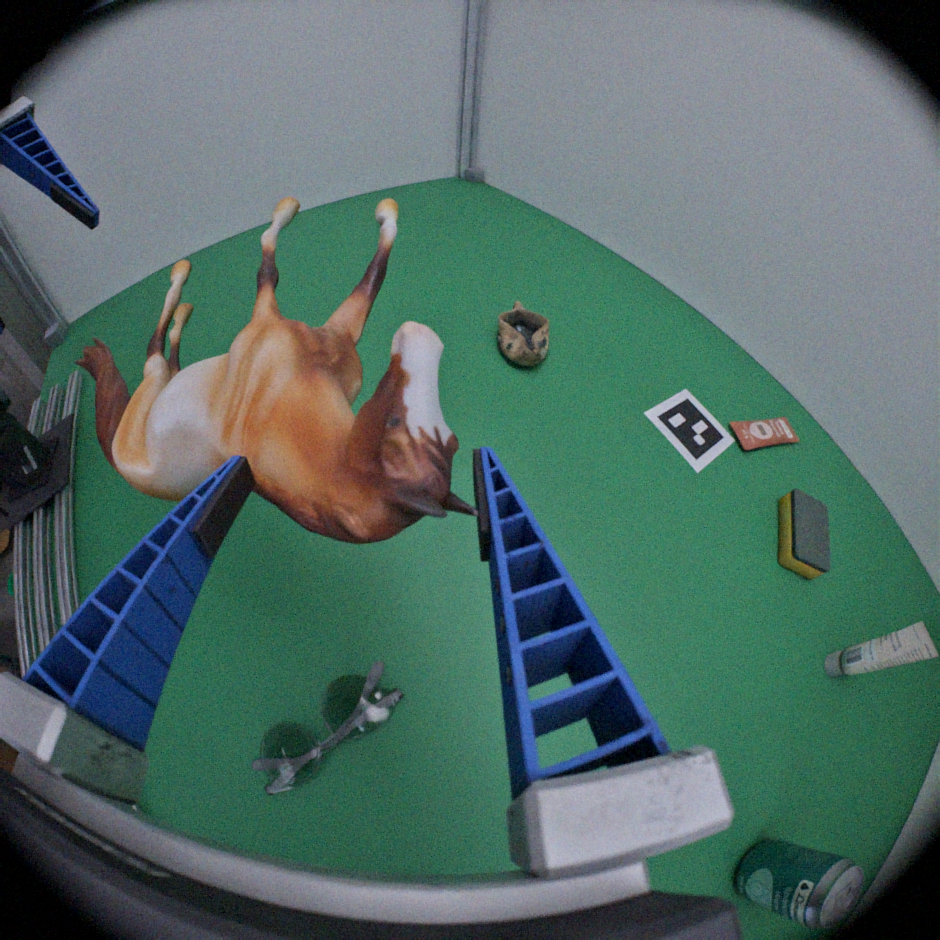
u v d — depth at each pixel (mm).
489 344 480
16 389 999
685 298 586
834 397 419
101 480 342
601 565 335
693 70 311
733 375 494
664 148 444
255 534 330
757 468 405
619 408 436
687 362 496
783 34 172
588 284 582
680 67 322
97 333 494
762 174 345
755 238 416
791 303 420
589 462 393
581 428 416
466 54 563
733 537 354
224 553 317
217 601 292
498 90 612
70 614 240
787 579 328
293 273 565
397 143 707
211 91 390
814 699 255
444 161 810
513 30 467
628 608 314
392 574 321
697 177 433
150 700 51
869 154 198
